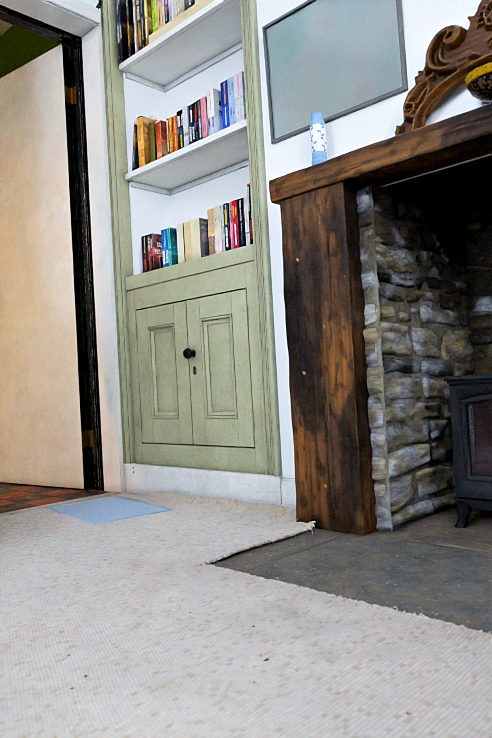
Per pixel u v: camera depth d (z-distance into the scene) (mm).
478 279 2196
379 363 1782
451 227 2136
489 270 2164
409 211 1923
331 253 1799
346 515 1783
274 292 2120
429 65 1638
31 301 3020
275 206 2108
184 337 2449
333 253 1795
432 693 866
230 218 2360
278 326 2112
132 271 2735
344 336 1773
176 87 2870
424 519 1895
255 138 2136
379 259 1797
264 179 2127
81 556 1690
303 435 1886
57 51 2875
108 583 1440
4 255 3143
